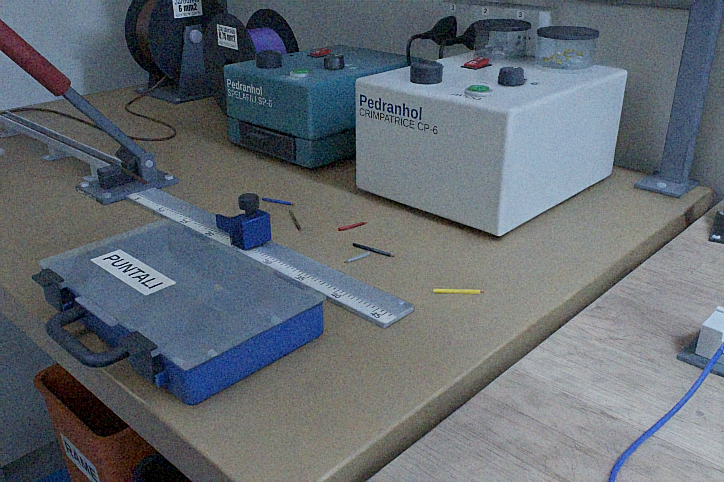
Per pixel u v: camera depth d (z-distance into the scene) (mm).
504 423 497
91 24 1531
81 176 961
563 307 657
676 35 916
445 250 749
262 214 738
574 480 447
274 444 478
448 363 563
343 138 990
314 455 468
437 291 664
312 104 927
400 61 1047
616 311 635
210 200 880
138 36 1332
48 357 1692
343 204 867
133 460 1228
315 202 873
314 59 1064
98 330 589
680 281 685
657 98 959
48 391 1287
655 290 669
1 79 1429
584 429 491
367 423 497
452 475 451
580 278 691
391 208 855
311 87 917
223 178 952
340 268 712
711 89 907
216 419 502
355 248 754
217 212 845
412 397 524
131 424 548
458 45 1091
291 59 1064
